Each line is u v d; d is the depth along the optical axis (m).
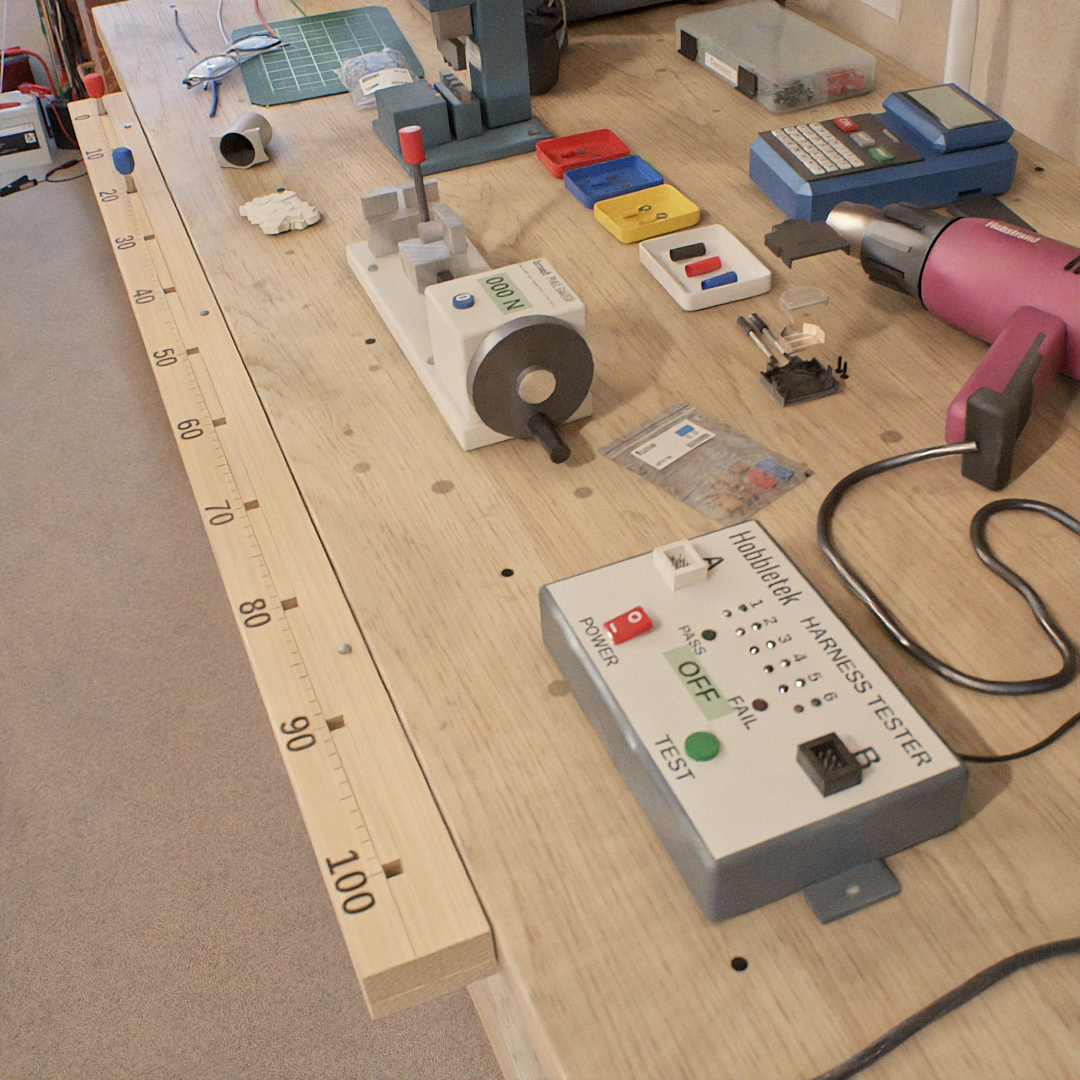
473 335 0.830
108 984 1.634
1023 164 1.143
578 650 0.678
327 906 1.702
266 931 1.679
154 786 1.870
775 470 0.835
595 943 0.596
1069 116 1.151
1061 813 0.632
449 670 0.730
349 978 1.621
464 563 0.796
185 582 2.194
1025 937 0.584
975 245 0.896
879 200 1.062
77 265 3.057
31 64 3.583
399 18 1.514
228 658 2.054
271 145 1.271
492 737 0.692
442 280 0.975
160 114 1.348
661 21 1.453
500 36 1.185
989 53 1.224
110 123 1.340
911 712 0.630
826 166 1.053
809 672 0.654
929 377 0.911
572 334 0.836
